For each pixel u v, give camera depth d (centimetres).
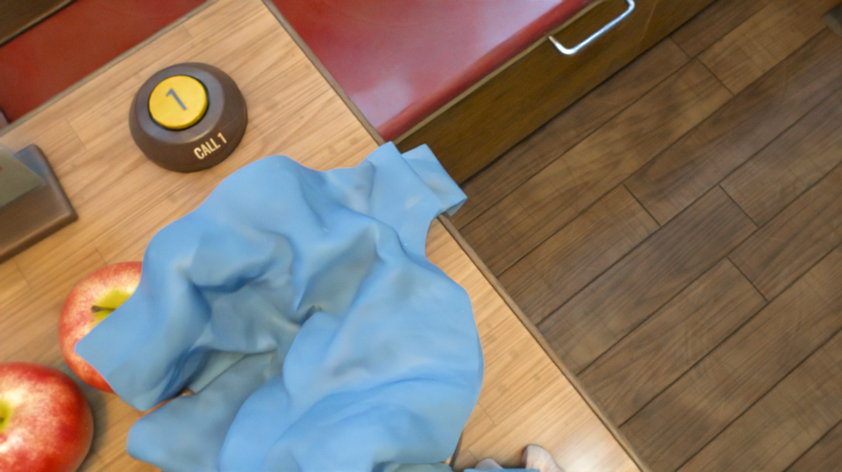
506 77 95.8
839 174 126.3
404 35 85.9
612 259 122.4
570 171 127.1
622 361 117.5
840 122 129.1
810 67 132.3
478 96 94.8
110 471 46.1
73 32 86.6
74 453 42.3
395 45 85.5
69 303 42.0
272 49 54.7
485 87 93.9
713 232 123.6
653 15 113.6
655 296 120.5
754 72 132.2
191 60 54.5
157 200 51.3
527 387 47.3
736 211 124.6
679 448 113.5
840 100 130.4
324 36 86.0
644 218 124.4
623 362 117.5
